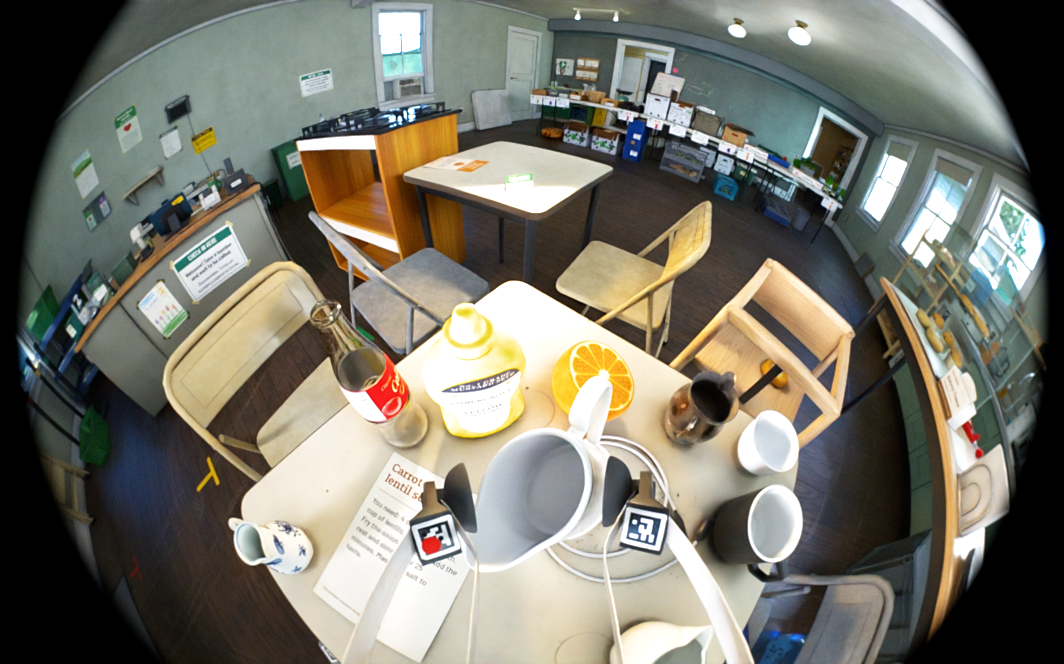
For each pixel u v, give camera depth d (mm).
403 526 235
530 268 897
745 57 2738
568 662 138
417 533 87
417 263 1014
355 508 238
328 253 1749
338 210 1268
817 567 495
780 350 437
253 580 401
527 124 5145
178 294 741
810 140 3043
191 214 812
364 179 1447
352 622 140
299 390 616
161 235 616
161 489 414
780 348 440
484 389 241
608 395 170
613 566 219
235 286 1073
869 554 391
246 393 953
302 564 154
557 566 221
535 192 801
